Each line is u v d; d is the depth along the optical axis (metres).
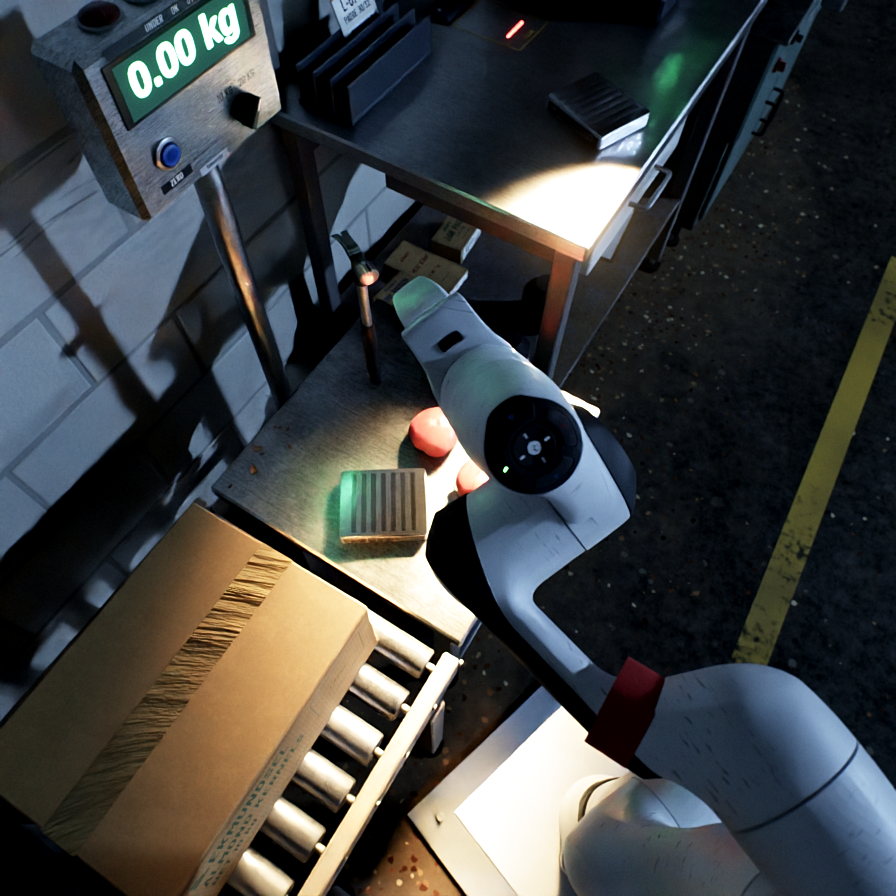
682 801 0.796
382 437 1.246
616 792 0.835
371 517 1.137
